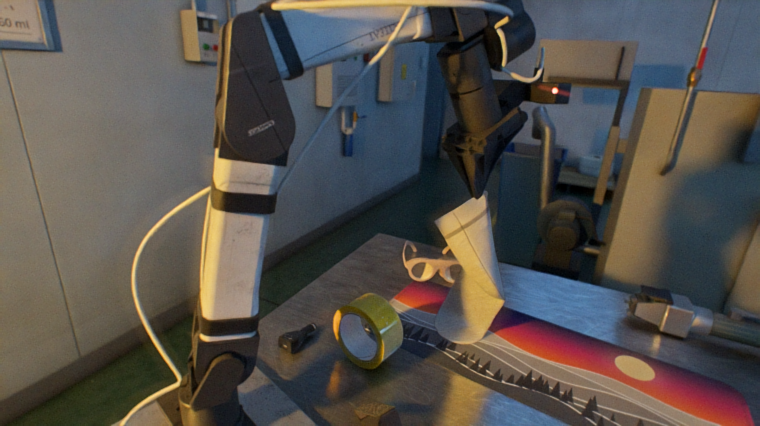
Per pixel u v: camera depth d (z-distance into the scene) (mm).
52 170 1361
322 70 2547
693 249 1730
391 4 282
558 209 2320
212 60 1745
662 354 678
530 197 2559
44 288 1407
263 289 2291
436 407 544
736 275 1688
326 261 2662
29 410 1435
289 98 2393
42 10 1241
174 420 476
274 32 339
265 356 620
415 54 3981
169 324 1915
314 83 2586
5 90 1211
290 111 357
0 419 1360
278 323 700
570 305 810
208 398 416
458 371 610
